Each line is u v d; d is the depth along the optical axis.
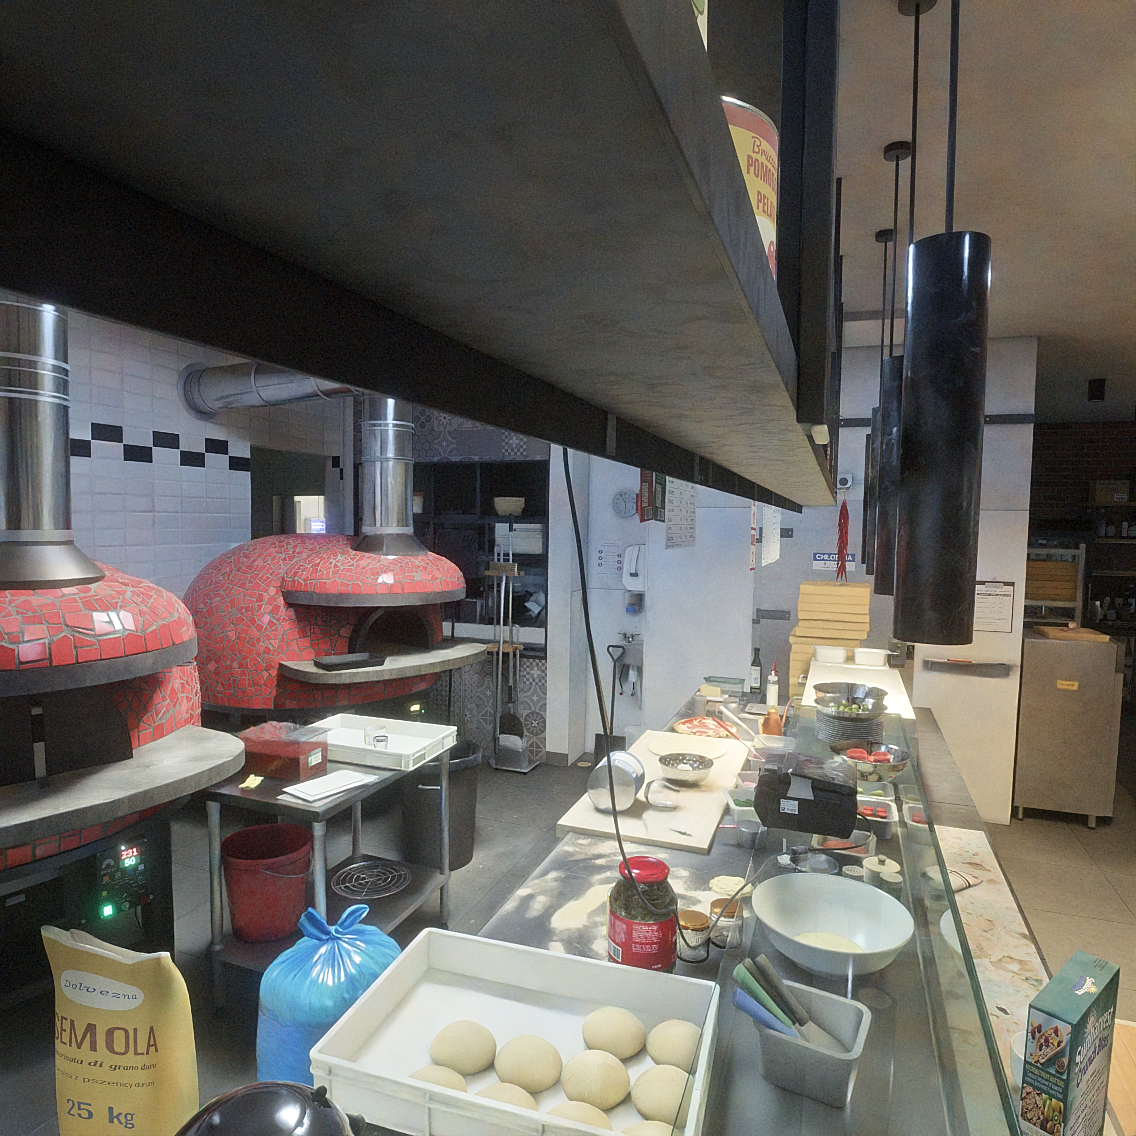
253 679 3.922
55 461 2.055
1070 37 1.690
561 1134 1.027
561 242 0.278
